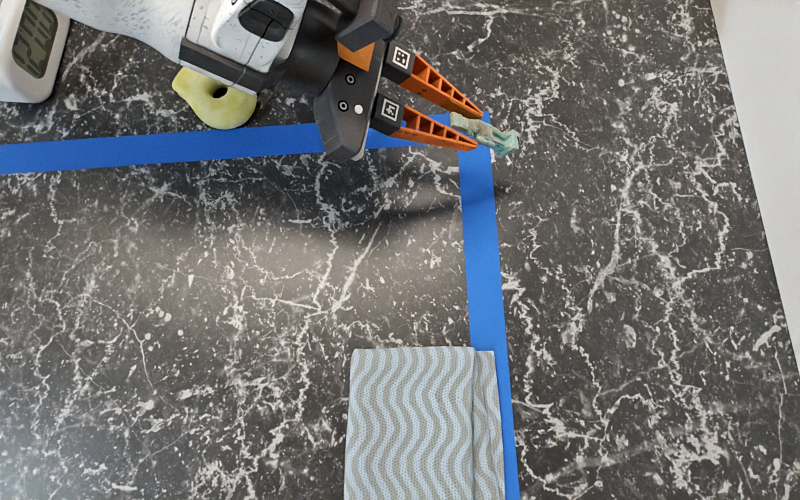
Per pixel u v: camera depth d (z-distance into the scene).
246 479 0.398
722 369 0.416
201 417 0.410
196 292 0.436
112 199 0.458
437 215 0.451
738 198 0.453
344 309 0.431
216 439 0.406
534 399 0.412
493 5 0.505
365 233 0.448
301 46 0.276
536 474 0.398
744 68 0.459
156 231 0.450
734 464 0.398
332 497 0.395
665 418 0.407
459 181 0.459
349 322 0.428
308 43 0.277
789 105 0.409
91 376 0.419
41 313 0.433
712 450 0.401
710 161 0.462
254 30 0.237
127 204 0.456
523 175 0.460
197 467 0.401
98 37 0.500
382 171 0.462
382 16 0.239
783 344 0.421
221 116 0.454
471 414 0.398
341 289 0.435
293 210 0.454
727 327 0.425
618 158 0.463
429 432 0.398
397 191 0.457
